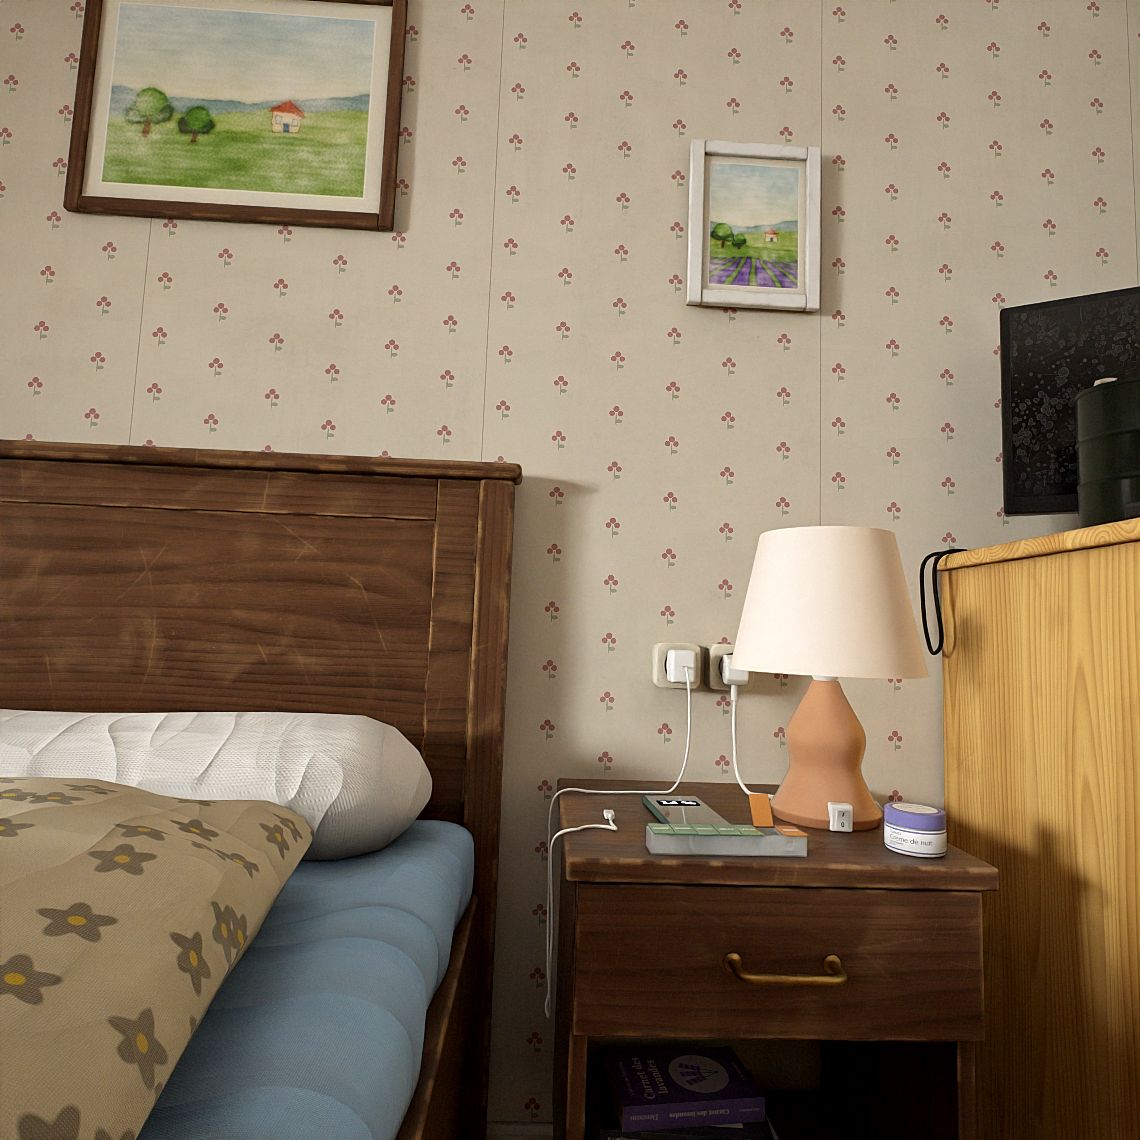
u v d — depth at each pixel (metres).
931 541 1.130
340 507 1.046
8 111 1.130
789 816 0.841
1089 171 1.203
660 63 1.187
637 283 1.149
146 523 1.038
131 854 0.446
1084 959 0.795
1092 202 1.198
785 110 1.189
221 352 1.109
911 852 0.726
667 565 1.108
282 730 0.828
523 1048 1.033
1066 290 1.181
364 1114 0.412
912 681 1.108
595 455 1.120
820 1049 1.032
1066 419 1.015
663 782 1.051
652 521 1.114
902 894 0.701
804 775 0.854
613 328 1.140
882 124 1.194
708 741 1.086
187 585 1.032
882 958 0.694
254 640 1.029
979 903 0.703
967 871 0.696
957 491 1.140
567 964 0.771
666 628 1.099
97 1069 0.287
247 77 1.144
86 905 0.383
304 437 1.102
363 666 1.032
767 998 0.686
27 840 0.435
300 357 1.114
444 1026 0.659
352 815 0.781
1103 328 1.005
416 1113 0.539
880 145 1.191
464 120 1.163
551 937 0.767
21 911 0.358
